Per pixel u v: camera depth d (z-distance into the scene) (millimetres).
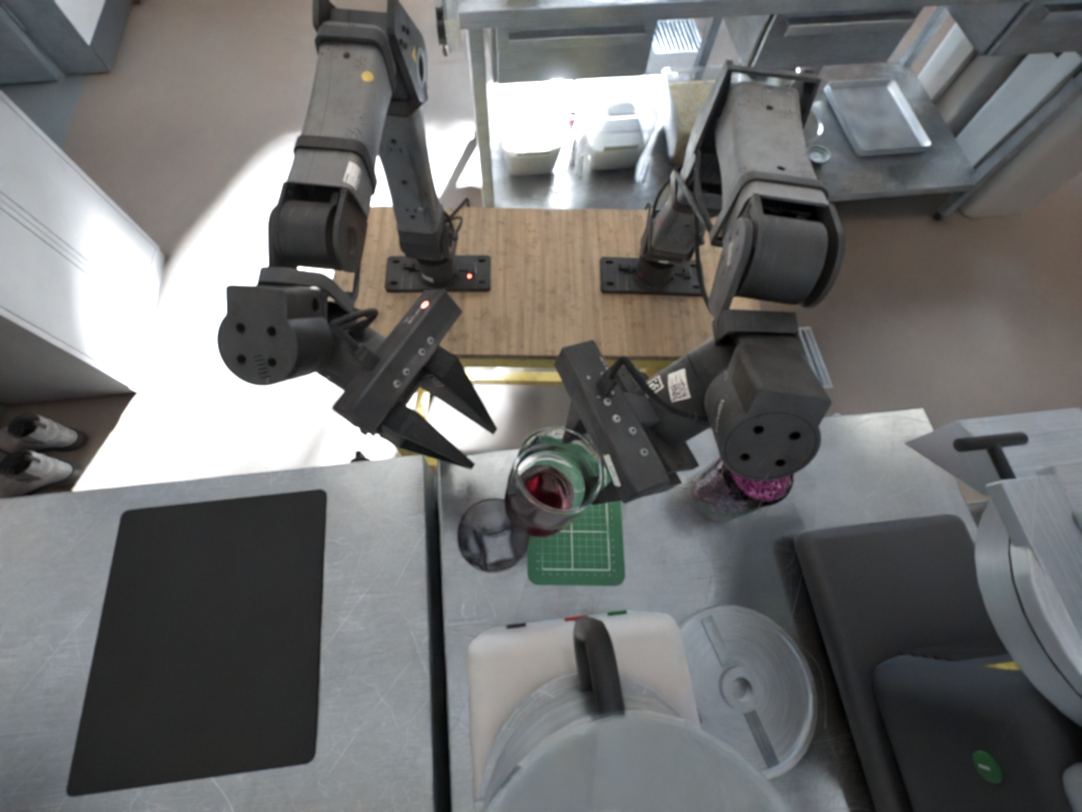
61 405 1693
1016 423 455
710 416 339
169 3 2545
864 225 2074
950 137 2001
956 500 704
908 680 501
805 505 697
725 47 2502
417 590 653
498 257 907
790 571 662
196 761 574
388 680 612
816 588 617
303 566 658
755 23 1299
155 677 606
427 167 641
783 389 287
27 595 641
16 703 595
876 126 1982
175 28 2470
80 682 605
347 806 563
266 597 643
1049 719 380
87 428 1663
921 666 502
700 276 510
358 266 449
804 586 655
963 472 457
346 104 435
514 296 875
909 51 2126
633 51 1275
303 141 421
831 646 596
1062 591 355
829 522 689
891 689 520
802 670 612
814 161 1905
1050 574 359
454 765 572
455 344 836
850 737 591
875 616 597
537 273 895
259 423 1683
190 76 2338
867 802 567
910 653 550
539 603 641
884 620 595
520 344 838
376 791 569
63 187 1480
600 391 359
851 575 614
